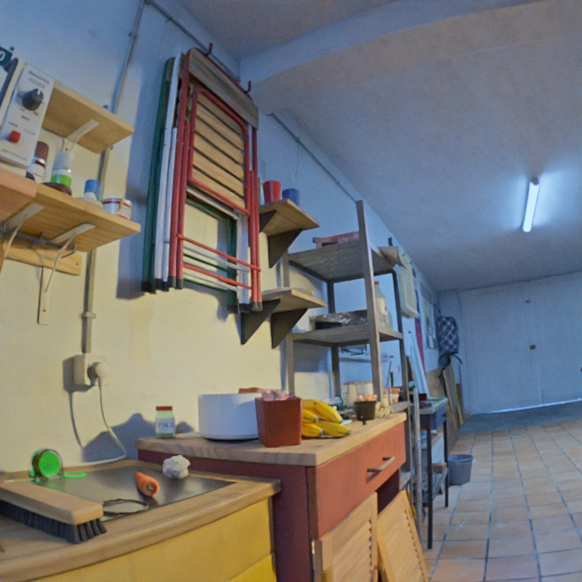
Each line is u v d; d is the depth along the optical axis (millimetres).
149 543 416
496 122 2266
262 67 1693
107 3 1032
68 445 782
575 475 2395
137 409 988
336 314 1665
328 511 728
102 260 969
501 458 3573
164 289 1047
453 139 2496
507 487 2585
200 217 1364
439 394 5219
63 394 802
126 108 1098
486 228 4125
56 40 859
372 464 1002
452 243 4598
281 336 1640
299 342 1814
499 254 5069
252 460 766
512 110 2123
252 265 1354
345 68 1617
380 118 2296
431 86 1982
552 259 5389
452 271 5858
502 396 6437
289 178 2077
